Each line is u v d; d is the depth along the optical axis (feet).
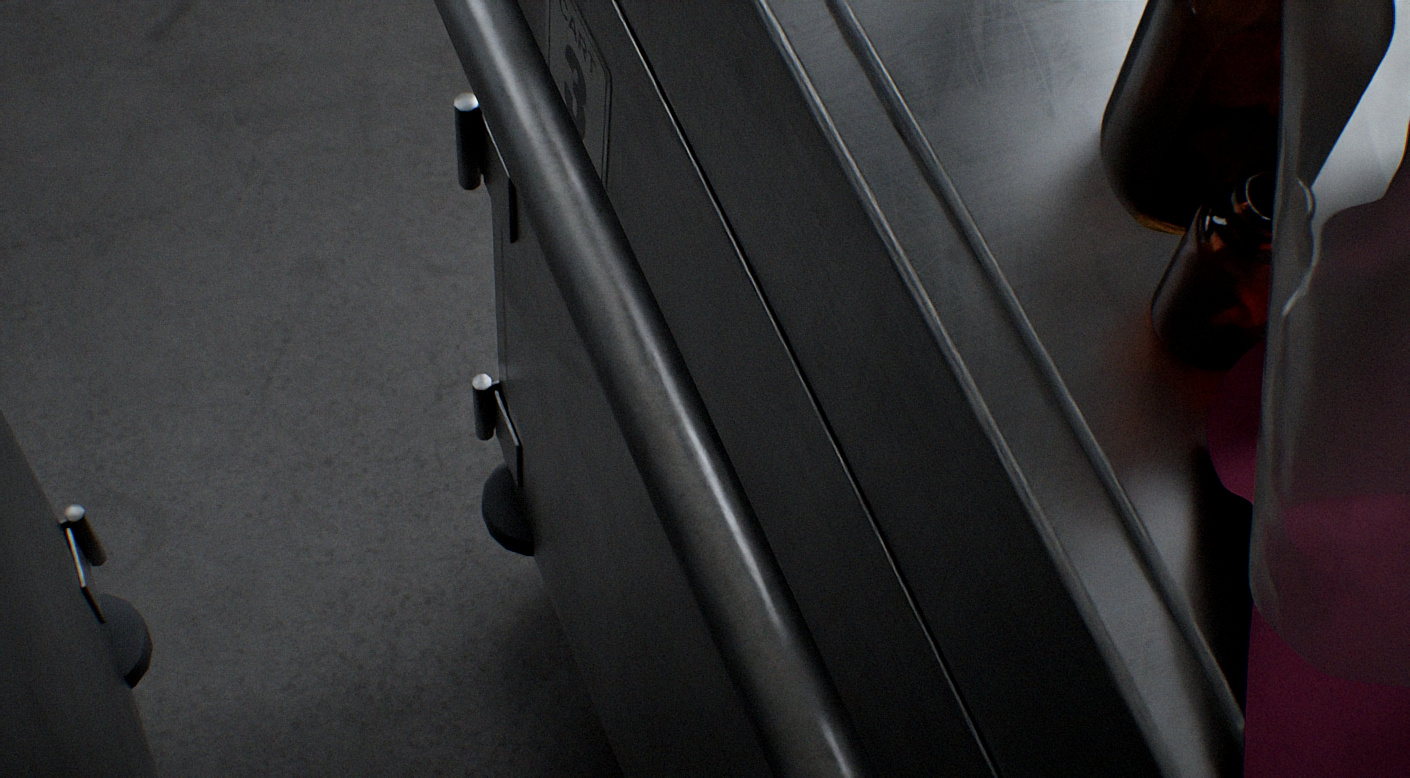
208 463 4.985
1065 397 1.466
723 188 1.979
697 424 1.667
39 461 4.948
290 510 4.935
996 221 1.543
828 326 1.795
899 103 1.600
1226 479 1.402
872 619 1.922
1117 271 1.527
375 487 4.988
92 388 5.072
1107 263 1.530
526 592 4.870
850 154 1.584
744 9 1.690
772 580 1.598
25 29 5.687
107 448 4.984
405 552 4.901
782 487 2.090
